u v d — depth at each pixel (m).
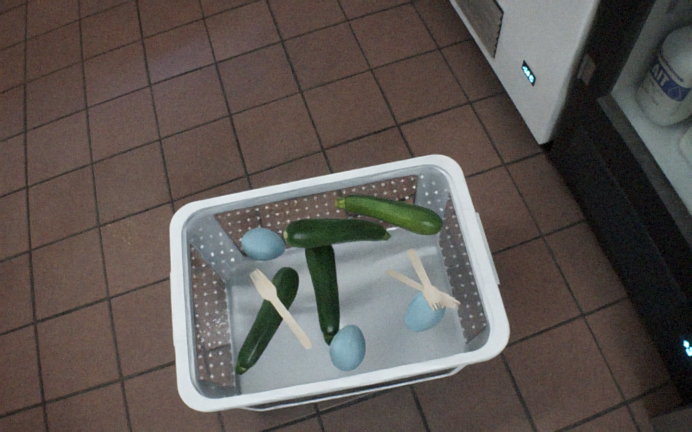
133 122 1.495
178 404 1.145
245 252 0.990
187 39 1.616
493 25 1.266
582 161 1.114
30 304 1.281
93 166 1.448
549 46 1.063
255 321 0.929
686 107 0.936
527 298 1.173
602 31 0.885
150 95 1.532
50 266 1.323
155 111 1.509
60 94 1.576
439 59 1.485
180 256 1.001
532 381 1.096
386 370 0.876
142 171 1.419
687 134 0.926
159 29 1.649
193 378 0.913
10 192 1.438
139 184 1.402
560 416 1.059
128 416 1.145
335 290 0.942
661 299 0.972
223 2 1.672
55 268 1.319
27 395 1.180
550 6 1.005
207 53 1.581
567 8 0.951
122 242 1.332
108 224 1.363
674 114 0.947
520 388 1.092
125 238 1.336
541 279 1.189
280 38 1.581
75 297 1.278
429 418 1.086
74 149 1.478
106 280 1.294
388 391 1.121
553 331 1.136
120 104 1.530
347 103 1.449
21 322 1.262
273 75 1.516
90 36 1.674
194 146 1.437
